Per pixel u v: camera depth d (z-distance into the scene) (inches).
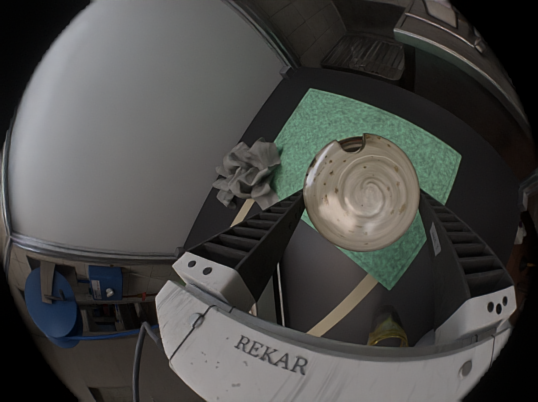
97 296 20.92
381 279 11.33
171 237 24.72
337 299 13.14
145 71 10.07
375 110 13.38
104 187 13.45
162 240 23.70
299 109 18.46
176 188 21.02
